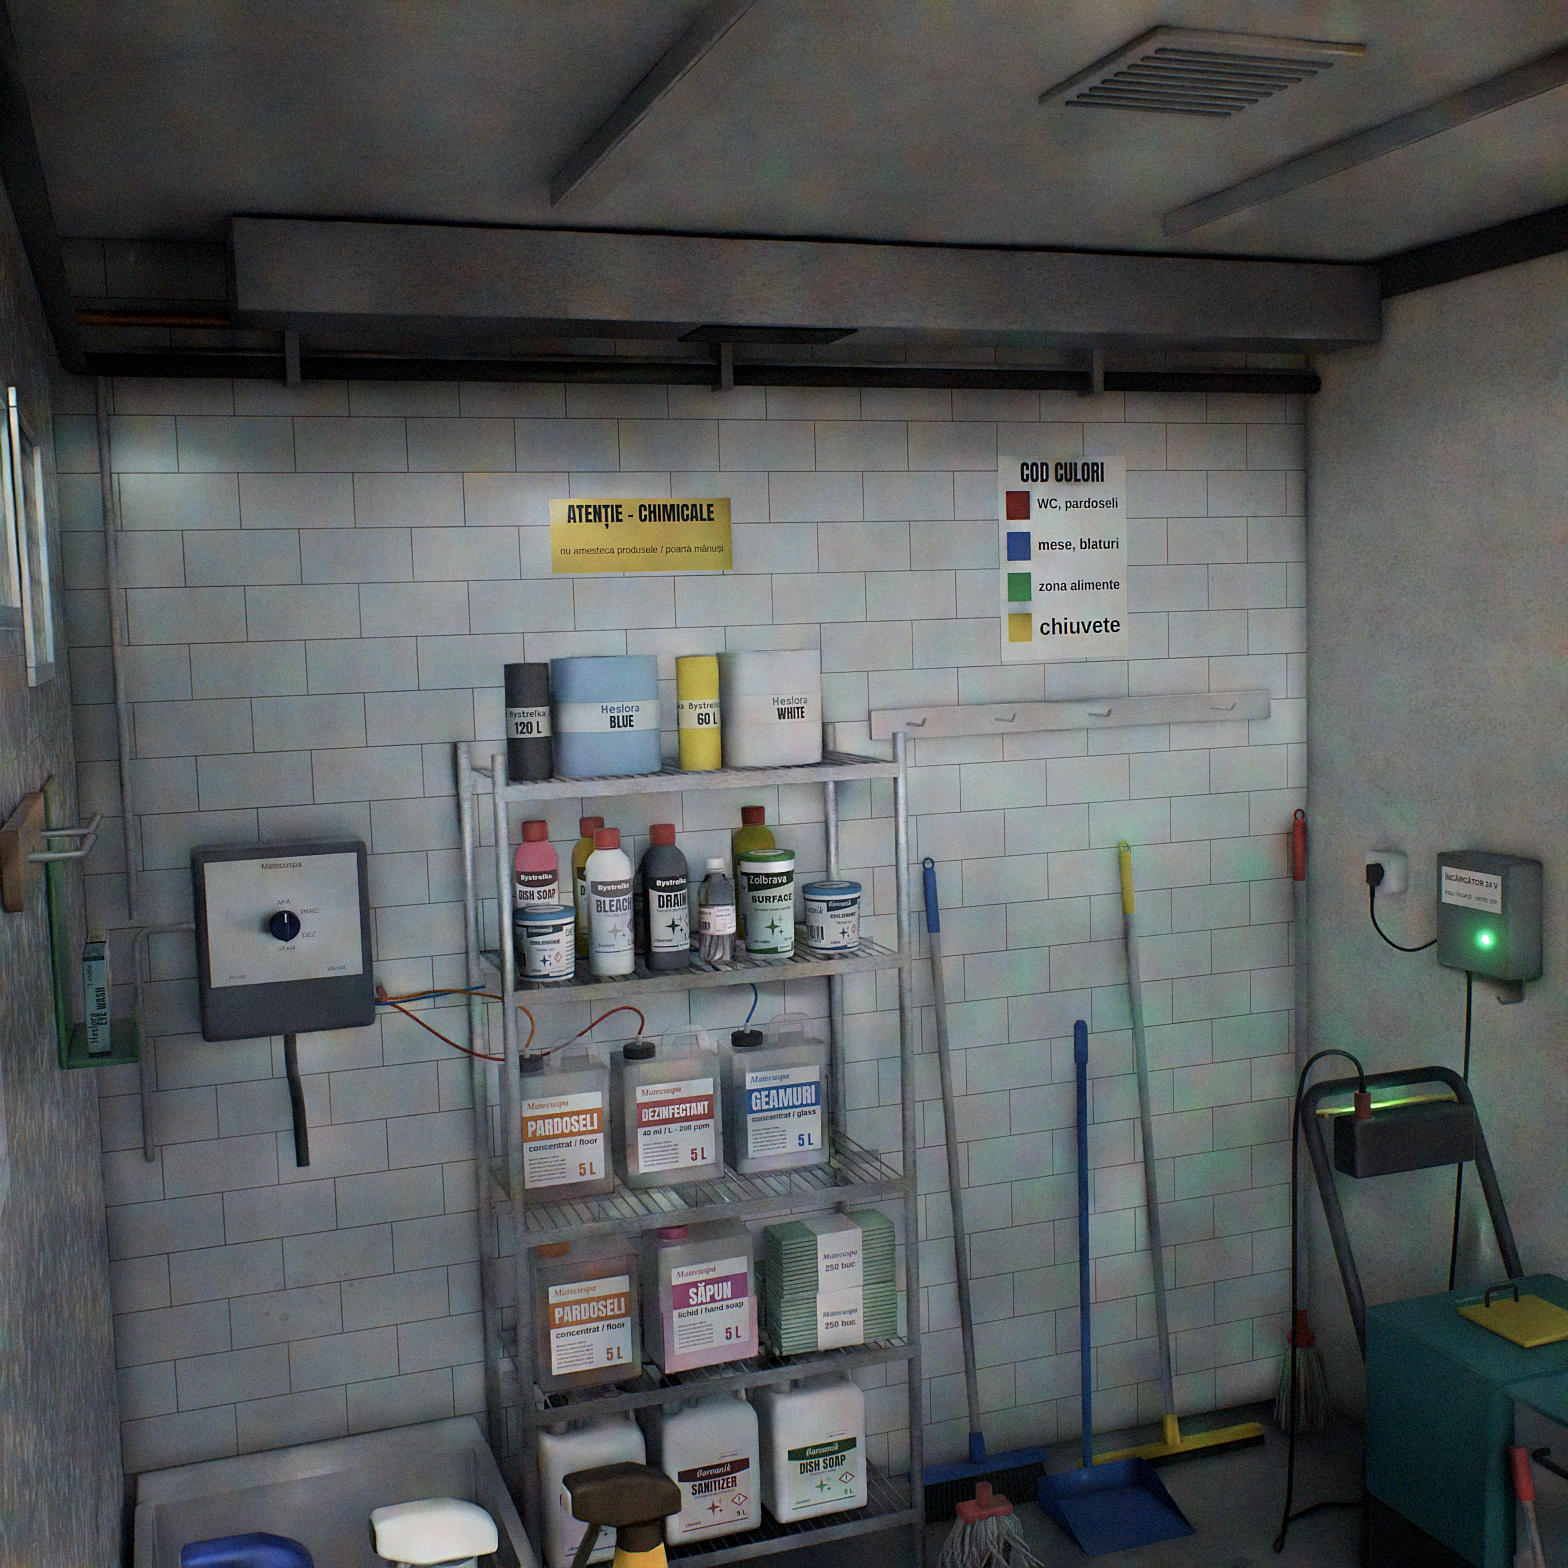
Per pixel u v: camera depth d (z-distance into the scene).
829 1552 3.458
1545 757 3.282
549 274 3.063
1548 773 3.277
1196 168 2.807
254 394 3.163
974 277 3.328
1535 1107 3.359
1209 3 2.036
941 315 3.311
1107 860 3.814
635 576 3.420
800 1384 3.336
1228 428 3.833
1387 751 3.701
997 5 2.020
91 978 2.153
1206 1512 3.566
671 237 3.129
